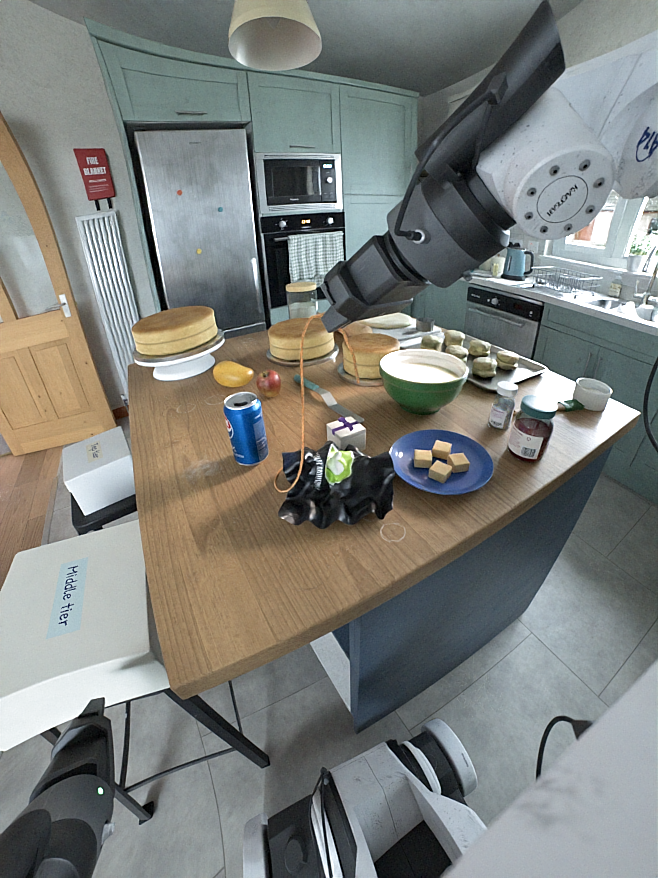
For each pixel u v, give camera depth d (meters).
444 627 0.740
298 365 0.997
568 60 1.726
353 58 1.921
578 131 0.168
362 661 0.596
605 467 1.865
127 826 0.766
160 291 2.278
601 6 1.605
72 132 1.709
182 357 0.905
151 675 0.491
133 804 0.702
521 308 2.008
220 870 0.706
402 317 1.281
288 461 0.541
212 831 0.751
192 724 0.963
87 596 0.520
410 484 0.543
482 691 1.017
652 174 0.198
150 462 0.653
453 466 0.577
